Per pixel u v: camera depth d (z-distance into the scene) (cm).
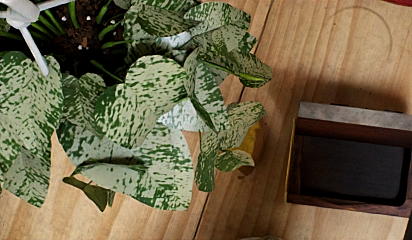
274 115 99.6
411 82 98.8
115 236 100.1
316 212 98.8
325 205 95.9
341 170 98.0
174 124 66.9
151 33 64.1
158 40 67.1
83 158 66.7
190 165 68.0
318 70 99.5
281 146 99.4
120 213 100.2
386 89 98.9
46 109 63.0
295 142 96.3
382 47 99.2
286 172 99.2
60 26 69.9
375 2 99.4
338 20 99.6
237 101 99.9
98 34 70.5
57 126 68.0
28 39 59.1
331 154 98.2
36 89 63.2
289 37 99.8
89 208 100.4
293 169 96.2
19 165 68.5
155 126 66.9
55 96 62.5
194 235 99.6
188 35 67.2
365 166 97.9
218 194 99.6
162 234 99.8
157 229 99.8
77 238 100.3
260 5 100.2
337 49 99.5
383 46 99.2
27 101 63.7
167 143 67.3
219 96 66.6
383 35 99.2
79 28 71.6
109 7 71.9
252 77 65.9
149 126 66.5
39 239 100.6
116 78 64.6
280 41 99.9
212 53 65.9
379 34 99.2
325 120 88.3
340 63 99.4
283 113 99.5
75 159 66.6
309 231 98.8
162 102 65.8
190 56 65.3
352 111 88.2
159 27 64.6
